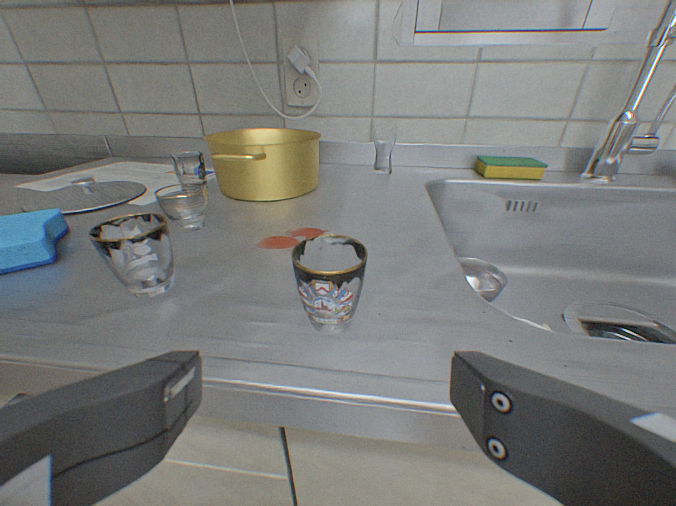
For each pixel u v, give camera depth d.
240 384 0.163
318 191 0.481
